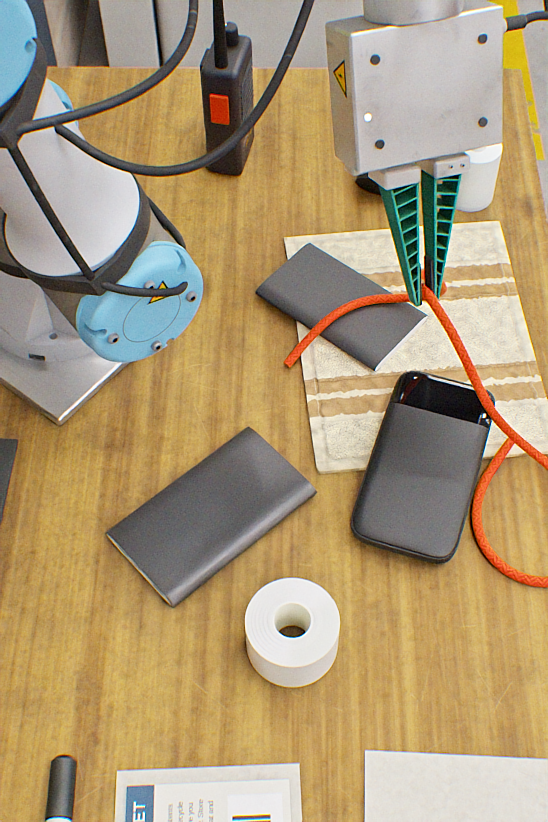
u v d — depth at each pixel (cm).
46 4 212.8
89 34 250.7
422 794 70.7
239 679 75.2
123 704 74.3
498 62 69.1
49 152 60.4
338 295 92.7
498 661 75.8
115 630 77.3
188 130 106.4
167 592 77.6
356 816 70.0
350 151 69.8
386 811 70.1
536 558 80.2
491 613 77.8
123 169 61.0
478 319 92.4
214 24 90.0
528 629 77.1
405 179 71.5
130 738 73.0
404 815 69.9
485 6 67.6
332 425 86.4
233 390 88.9
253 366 90.3
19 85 54.1
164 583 77.9
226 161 101.1
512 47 247.0
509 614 77.8
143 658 76.1
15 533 81.7
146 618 77.8
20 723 73.6
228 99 95.1
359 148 68.7
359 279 93.7
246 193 101.5
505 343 90.9
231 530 80.3
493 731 73.1
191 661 75.9
